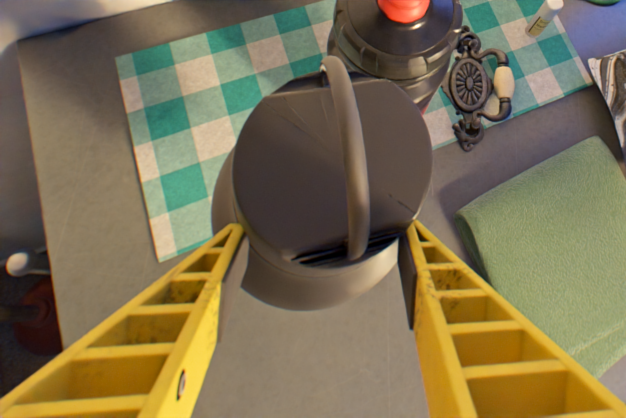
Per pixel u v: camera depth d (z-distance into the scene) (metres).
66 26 0.460
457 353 0.103
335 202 0.135
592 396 0.089
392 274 0.433
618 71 0.525
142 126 0.435
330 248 0.135
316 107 0.143
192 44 0.472
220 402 0.373
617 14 0.598
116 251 0.397
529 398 0.093
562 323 0.435
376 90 0.150
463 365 0.104
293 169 0.135
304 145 0.138
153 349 0.092
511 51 0.543
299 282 0.163
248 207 0.129
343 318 0.412
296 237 0.129
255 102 0.464
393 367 0.406
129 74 0.450
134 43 0.464
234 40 0.483
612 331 0.440
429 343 0.107
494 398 0.091
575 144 0.514
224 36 0.482
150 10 0.480
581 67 0.554
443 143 0.486
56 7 0.434
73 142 0.421
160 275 0.397
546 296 0.441
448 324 0.116
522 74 0.535
